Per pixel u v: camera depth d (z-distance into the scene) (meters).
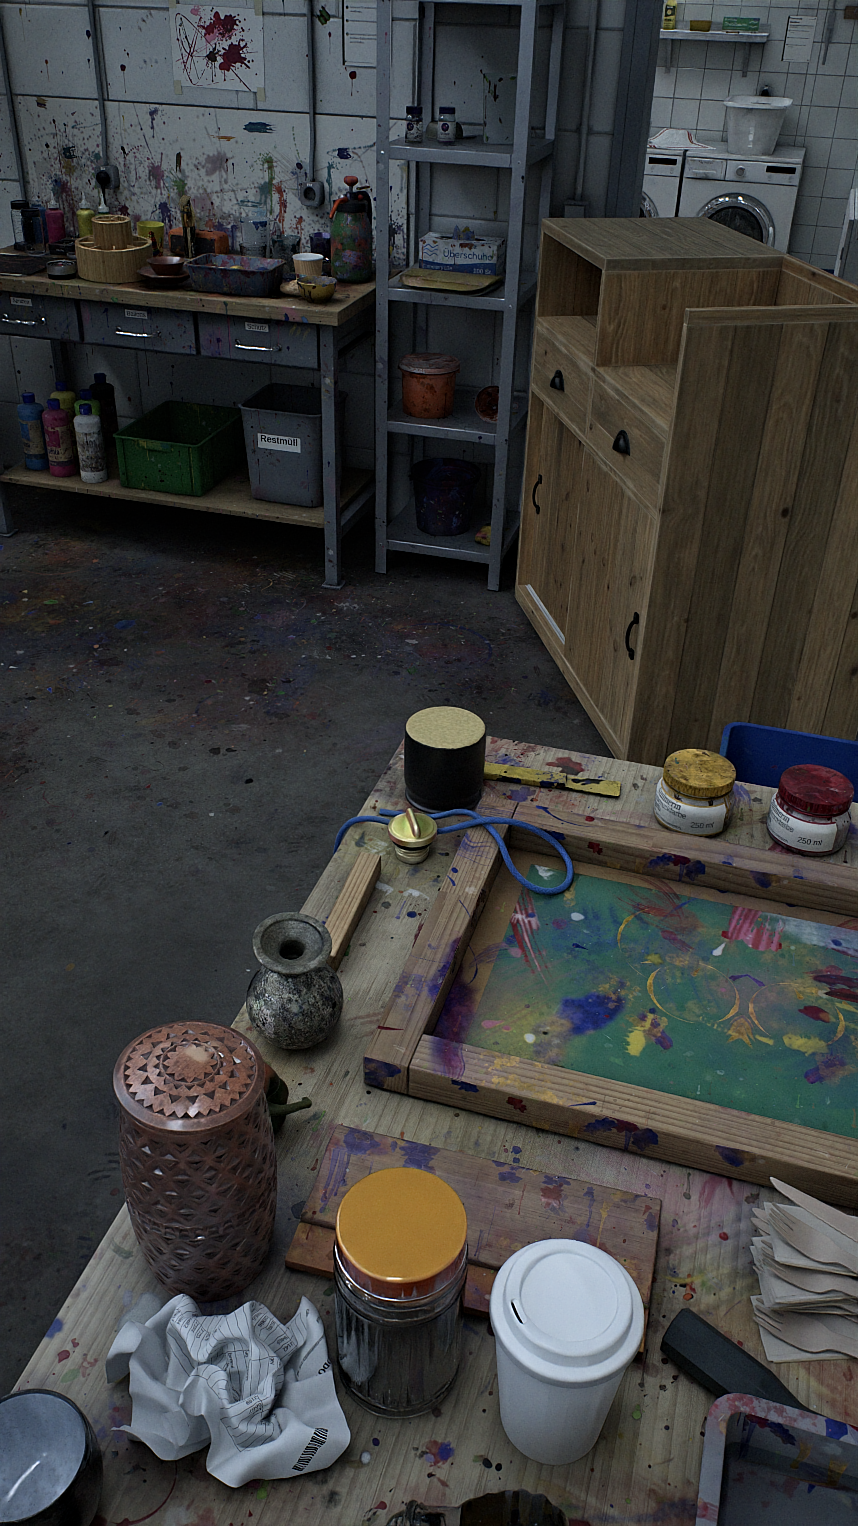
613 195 3.461
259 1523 0.739
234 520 4.225
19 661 3.347
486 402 3.660
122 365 4.209
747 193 6.398
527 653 3.468
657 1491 0.761
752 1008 1.112
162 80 3.665
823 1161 0.928
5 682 3.249
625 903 1.232
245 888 2.559
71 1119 2.041
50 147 3.868
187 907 2.503
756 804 1.392
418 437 4.019
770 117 6.203
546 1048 1.064
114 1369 0.798
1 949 2.383
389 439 4.067
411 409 3.643
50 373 4.307
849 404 2.544
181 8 3.541
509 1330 0.718
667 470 2.537
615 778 1.428
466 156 3.162
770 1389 0.786
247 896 2.538
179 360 4.136
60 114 3.803
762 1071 1.048
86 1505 0.698
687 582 2.700
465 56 3.394
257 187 3.746
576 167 3.462
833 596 2.807
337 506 3.653
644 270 2.789
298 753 2.999
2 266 3.606
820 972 1.154
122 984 2.311
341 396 3.825
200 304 3.384
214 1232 0.805
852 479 2.646
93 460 3.878
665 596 2.708
